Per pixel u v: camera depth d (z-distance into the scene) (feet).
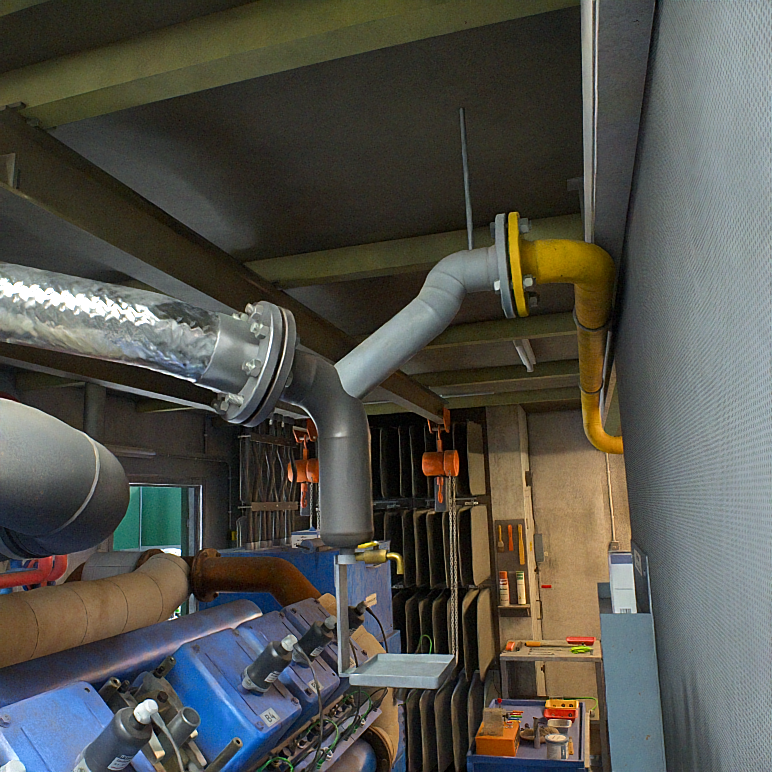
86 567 7.510
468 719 14.284
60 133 4.250
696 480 2.181
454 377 12.588
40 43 3.413
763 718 1.492
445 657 3.691
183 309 3.242
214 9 3.246
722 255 1.536
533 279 3.723
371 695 5.826
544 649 14.712
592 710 13.917
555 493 18.786
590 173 3.262
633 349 4.113
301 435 15.193
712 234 1.620
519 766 8.272
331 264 6.384
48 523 2.869
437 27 3.064
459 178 5.100
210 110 4.088
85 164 4.088
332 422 3.666
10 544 3.205
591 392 8.141
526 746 8.830
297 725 4.864
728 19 1.278
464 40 3.549
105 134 4.290
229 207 5.432
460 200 5.477
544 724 9.668
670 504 2.925
